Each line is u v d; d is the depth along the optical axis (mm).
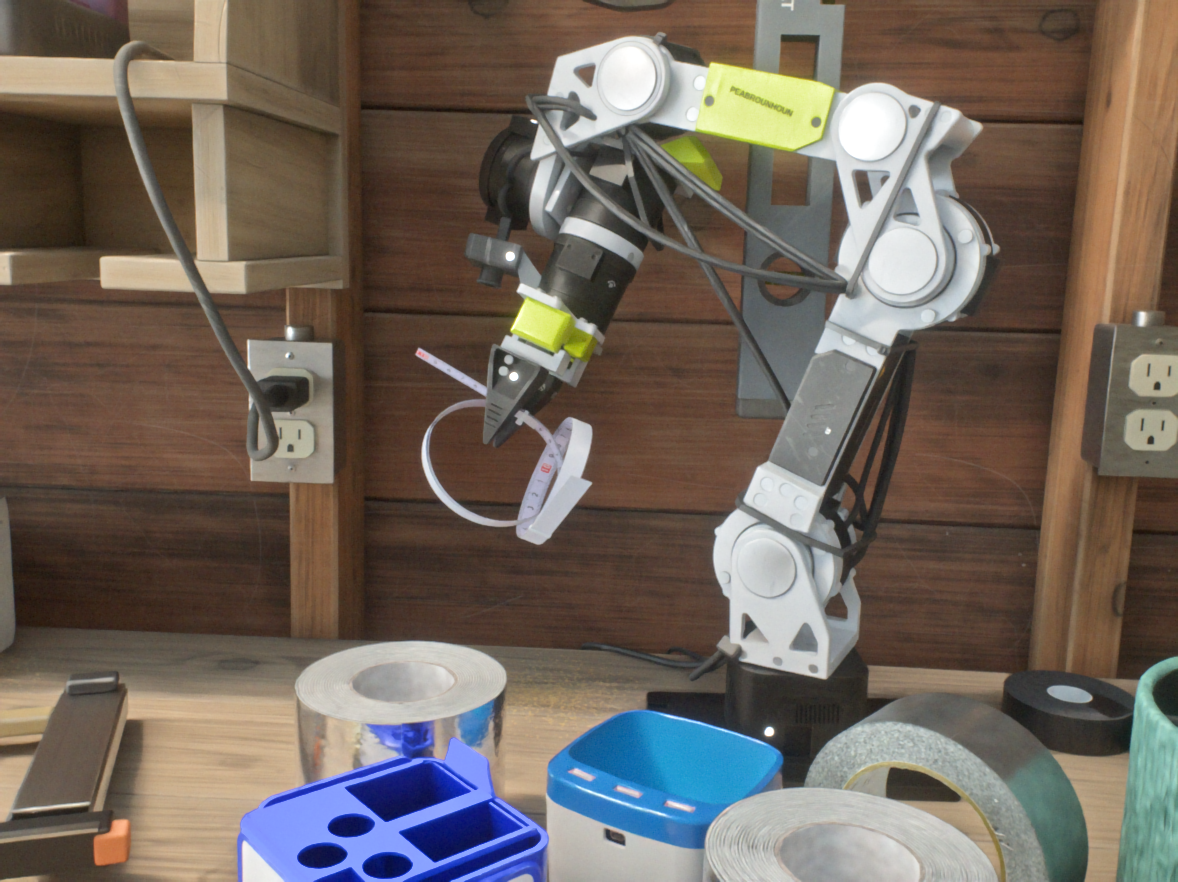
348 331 914
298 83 730
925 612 978
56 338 980
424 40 920
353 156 912
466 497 984
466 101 927
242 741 731
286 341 828
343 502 918
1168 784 464
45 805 572
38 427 994
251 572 1006
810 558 686
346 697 560
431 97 928
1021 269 926
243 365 643
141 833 620
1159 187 825
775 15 754
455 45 920
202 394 981
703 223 933
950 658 984
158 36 826
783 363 782
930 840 445
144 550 1007
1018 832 481
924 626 980
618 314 949
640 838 513
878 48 903
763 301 777
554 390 761
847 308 657
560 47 915
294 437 836
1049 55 897
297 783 566
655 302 946
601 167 713
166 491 1008
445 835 477
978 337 937
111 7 760
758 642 704
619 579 988
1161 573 961
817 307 776
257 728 750
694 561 982
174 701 788
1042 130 907
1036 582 964
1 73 617
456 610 1001
